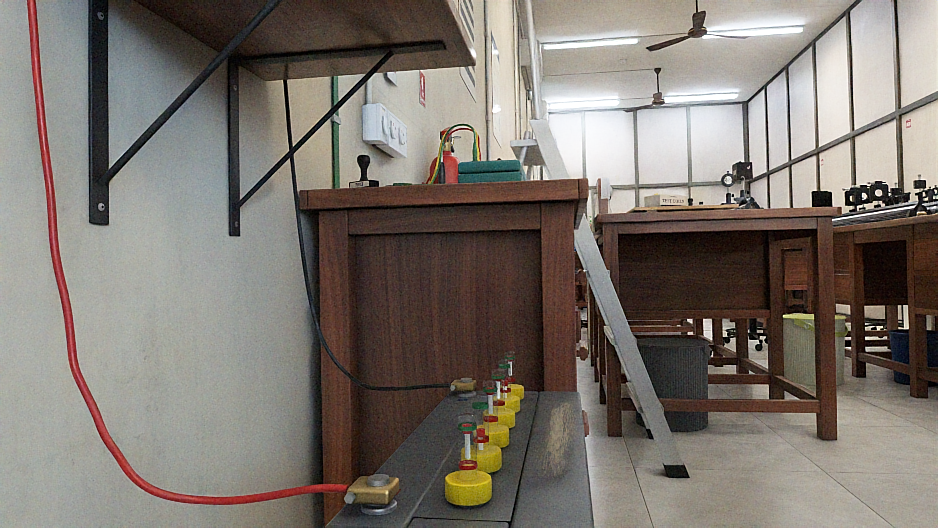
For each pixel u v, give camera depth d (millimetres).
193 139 785
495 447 576
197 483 776
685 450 2227
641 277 3014
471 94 3176
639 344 2562
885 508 1655
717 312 2924
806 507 1679
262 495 485
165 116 604
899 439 2290
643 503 1739
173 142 744
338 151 1273
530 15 2046
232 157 868
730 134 11181
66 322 495
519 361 1083
